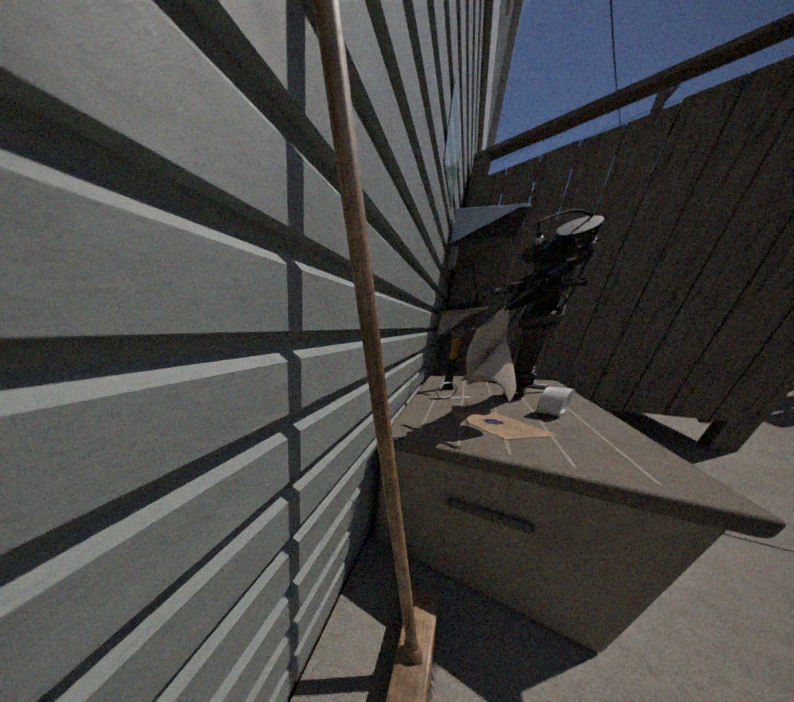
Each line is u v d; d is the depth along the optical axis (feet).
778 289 3.191
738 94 2.934
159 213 0.475
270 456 0.901
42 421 0.378
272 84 0.638
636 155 3.462
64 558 0.450
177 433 0.570
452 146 2.737
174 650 0.681
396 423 2.261
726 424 3.826
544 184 4.063
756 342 3.419
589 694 1.471
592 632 1.595
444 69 1.922
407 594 1.276
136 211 0.433
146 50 0.401
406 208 1.752
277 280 0.761
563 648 1.685
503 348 1.710
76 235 0.372
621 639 1.712
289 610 1.298
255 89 0.632
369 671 1.634
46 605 0.423
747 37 2.768
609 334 4.224
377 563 2.395
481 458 1.597
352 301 1.260
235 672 0.994
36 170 0.338
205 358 0.639
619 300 4.023
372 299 0.827
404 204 1.697
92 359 0.452
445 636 1.793
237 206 0.625
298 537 1.258
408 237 1.926
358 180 0.725
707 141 3.126
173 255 0.493
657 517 1.204
